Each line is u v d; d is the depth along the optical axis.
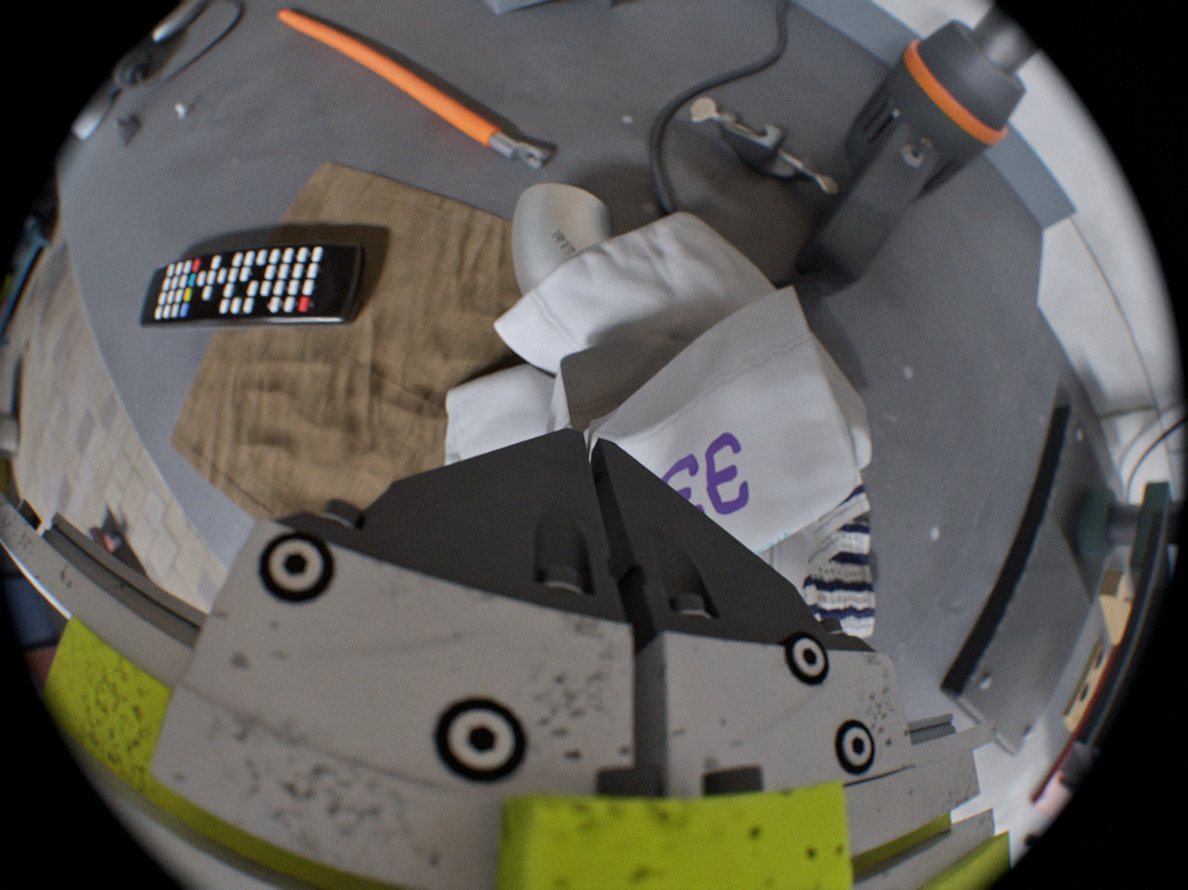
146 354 0.215
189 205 0.226
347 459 0.217
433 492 0.061
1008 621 0.273
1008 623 0.273
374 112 0.238
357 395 0.220
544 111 0.243
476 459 0.076
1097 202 0.181
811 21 0.274
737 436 0.165
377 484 0.216
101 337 0.213
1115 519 0.234
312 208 0.229
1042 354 0.341
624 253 0.186
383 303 0.225
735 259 0.205
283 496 0.213
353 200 0.229
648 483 0.094
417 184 0.234
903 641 0.222
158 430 0.211
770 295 0.165
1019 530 0.315
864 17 0.240
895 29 0.227
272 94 0.239
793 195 0.245
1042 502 0.298
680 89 0.250
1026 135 0.211
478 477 0.070
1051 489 0.293
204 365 0.216
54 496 0.972
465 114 0.226
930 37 0.128
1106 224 0.186
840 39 0.274
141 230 0.223
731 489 0.163
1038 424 0.331
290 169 0.232
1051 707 0.302
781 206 0.244
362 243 0.228
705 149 0.245
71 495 0.987
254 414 0.216
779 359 0.170
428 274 0.227
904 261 0.246
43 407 0.998
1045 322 0.347
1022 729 0.263
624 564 0.068
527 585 0.051
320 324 0.213
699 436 0.151
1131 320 0.217
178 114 0.235
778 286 0.223
